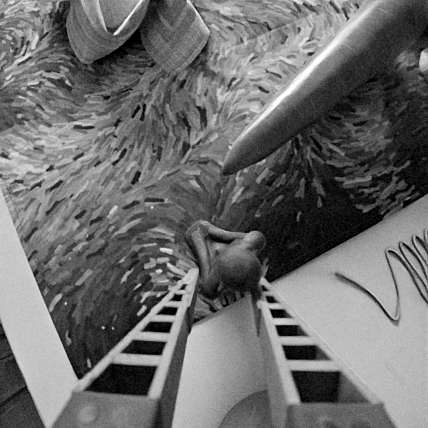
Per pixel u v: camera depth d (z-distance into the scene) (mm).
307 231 216
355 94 235
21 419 866
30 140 232
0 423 864
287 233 216
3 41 250
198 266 213
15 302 212
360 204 219
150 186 224
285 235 216
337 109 233
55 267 215
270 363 79
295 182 223
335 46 189
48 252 217
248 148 189
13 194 225
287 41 244
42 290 212
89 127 233
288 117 186
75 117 235
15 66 245
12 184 227
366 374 199
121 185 225
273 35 245
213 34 246
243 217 219
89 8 200
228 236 185
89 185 225
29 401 876
